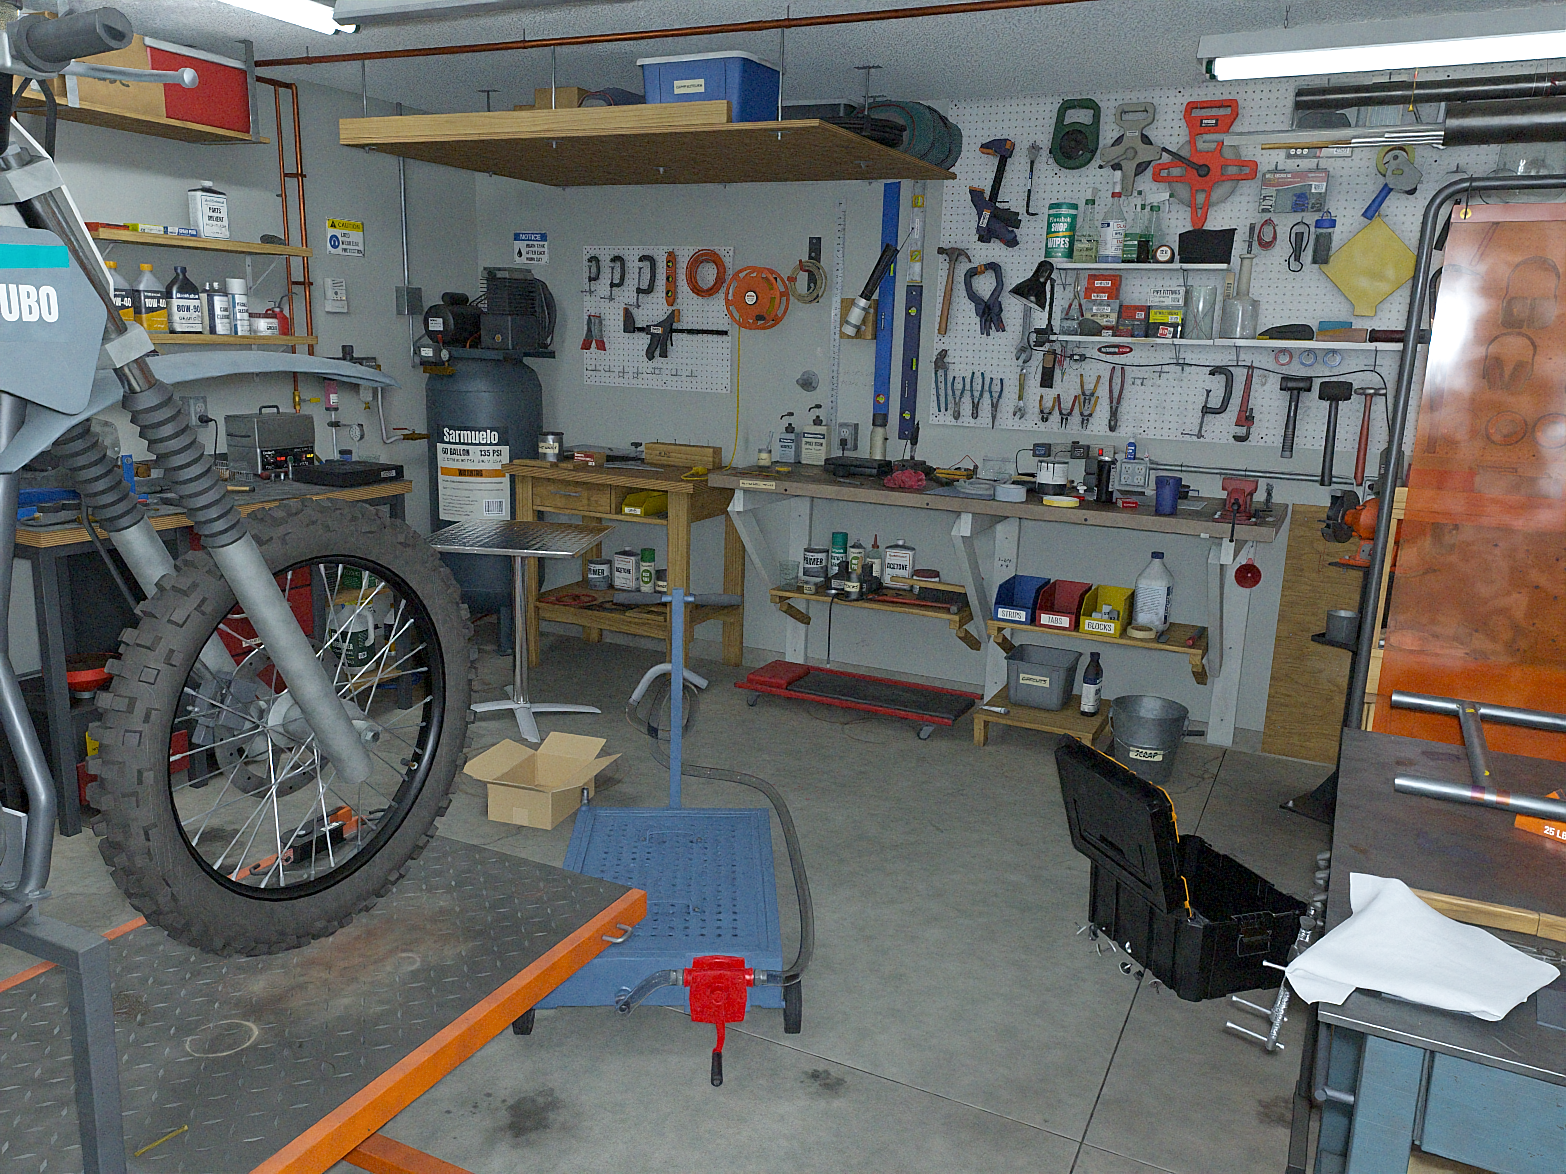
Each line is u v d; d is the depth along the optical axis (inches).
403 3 89.72
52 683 132.40
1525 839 61.18
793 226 192.95
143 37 145.29
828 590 187.02
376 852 78.59
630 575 212.77
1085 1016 107.11
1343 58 120.76
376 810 95.81
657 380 208.56
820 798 153.77
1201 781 164.39
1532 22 113.12
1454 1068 44.37
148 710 61.40
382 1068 64.95
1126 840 110.40
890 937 119.53
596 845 121.86
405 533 76.96
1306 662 170.39
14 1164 57.40
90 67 45.62
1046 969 114.66
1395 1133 46.24
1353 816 63.21
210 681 70.37
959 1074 98.18
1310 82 156.85
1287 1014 108.79
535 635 205.66
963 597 181.49
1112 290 168.93
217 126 155.76
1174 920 110.45
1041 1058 100.74
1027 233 175.99
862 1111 93.18
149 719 61.21
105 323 52.49
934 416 187.36
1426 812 64.14
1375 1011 45.01
